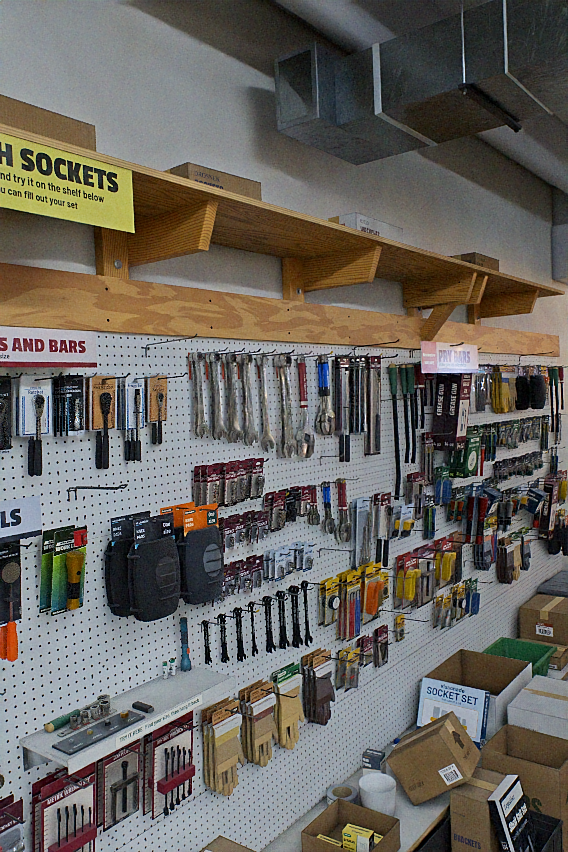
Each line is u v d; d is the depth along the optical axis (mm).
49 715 1818
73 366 1717
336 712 2855
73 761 1635
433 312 3372
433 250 3691
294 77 2278
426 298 3347
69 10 1941
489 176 4299
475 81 2046
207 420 2283
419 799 2685
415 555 3236
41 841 1724
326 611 2719
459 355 3319
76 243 1953
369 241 2446
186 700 1920
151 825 2090
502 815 2483
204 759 2236
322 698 2642
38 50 1865
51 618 1824
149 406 2033
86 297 1893
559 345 5361
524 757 3023
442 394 3442
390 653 3202
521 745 3028
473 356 3447
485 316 4061
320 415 2724
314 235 2318
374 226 2781
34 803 1744
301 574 2676
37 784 1746
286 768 2594
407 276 3234
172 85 2242
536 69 1981
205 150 2357
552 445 5051
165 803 2030
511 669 3600
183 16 2282
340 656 2815
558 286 5354
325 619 2718
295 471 2651
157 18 2194
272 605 2537
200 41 2343
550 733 3006
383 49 2218
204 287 2348
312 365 2743
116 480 1993
